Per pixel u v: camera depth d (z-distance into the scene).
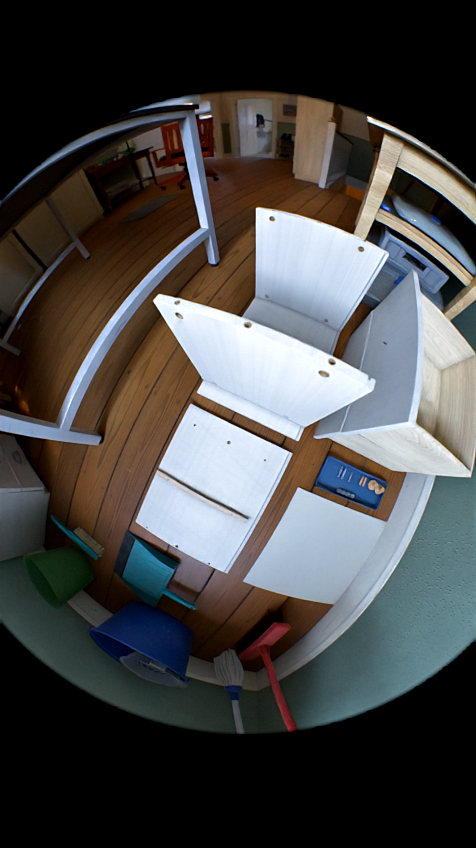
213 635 0.441
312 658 0.286
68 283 0.837
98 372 0.664
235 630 0.448
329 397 0.310
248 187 1.028
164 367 0.653
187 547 0.518
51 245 0.785
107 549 0.524
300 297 0.585
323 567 0.500
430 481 0.420
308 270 0.464
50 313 0.787
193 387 0.634
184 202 0.982
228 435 0.585
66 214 0.648
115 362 0.668
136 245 0.847
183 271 0.752
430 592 0.185
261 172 1.216
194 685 0.203
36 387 0.675
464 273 0.248
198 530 0.530
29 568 0.262
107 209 1.221
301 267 0.464
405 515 0.452
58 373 0.679
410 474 0.527
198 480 0.561
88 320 0.729
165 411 0.621
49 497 0.562
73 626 0.221
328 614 0.439
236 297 0.703
